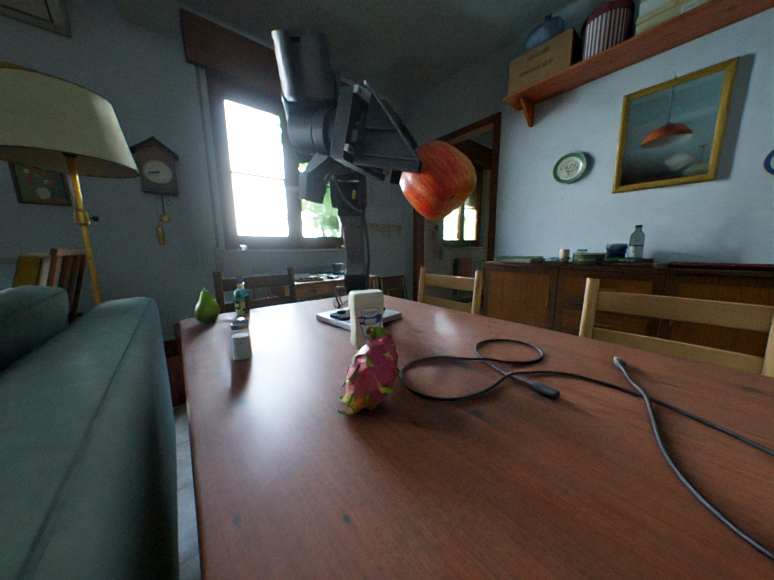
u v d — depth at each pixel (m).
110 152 1.037
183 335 0.705
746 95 1.383
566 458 0.284
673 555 0.195
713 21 1.373
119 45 1.693
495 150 2.429
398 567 0.189
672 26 1.400
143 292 1.898
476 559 0.193
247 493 0.247
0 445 0.248
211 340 0.663
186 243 2.023
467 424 0.339
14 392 0.341
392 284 3.401
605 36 1.588
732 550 0.198
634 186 1.731
